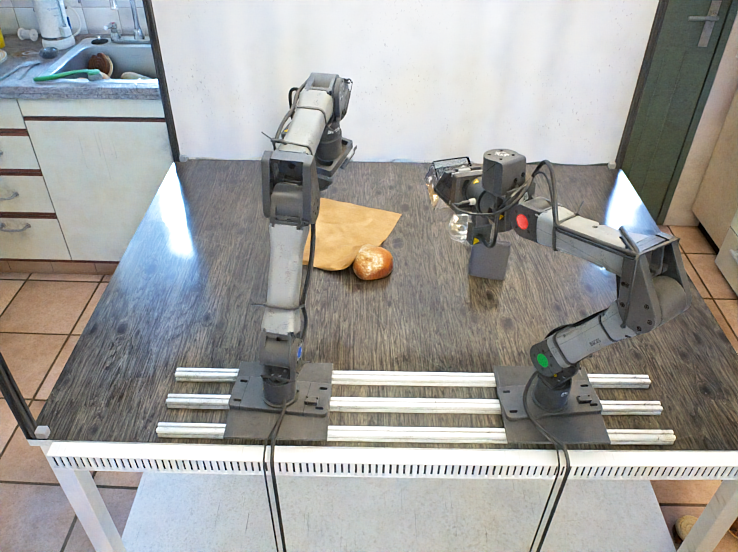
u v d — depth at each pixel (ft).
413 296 4.795
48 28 7.857
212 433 3.697
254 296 4.775
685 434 3.784
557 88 6.051
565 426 3.722
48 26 7.842
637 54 5.819
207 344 4.361
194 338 4.406
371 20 5.651
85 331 4.448
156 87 7.047
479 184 3.736
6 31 8.603
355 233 5.429
